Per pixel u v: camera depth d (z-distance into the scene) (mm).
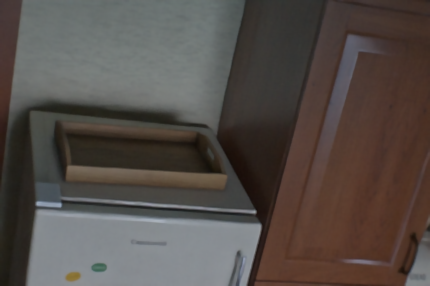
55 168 2080
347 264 2196
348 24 1898
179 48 2464
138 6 2381
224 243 2035
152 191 2075
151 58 2457
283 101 2069
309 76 1932
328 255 2177
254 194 2212
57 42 2371
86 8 2348
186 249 2017
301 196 2071
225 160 2346
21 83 2398
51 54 2382
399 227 2193
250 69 2340
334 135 2018
